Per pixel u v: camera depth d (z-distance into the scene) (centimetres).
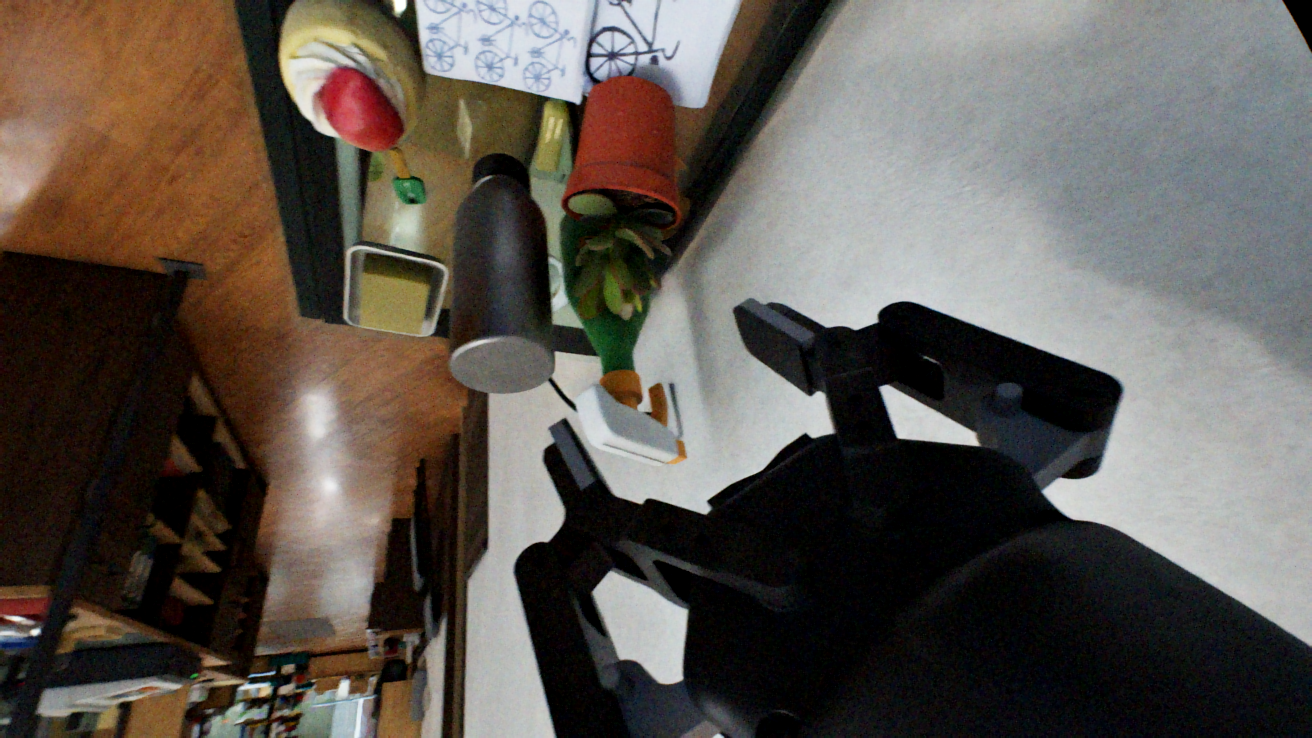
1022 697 6.0
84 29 106.1
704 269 49.7
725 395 44.7
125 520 150.4
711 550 11.2
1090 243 21.2
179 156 130.9
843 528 11.0
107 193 137.2
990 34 25.7
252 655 448.4
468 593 183.5
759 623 10.3
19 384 135.2
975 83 26.2
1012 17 24.8
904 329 14.2
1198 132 18.5
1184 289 18.5
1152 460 18.9
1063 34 22.8
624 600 60.6
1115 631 6.1
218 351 197.1
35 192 134.6
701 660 10.2
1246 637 6.1
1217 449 17.5
